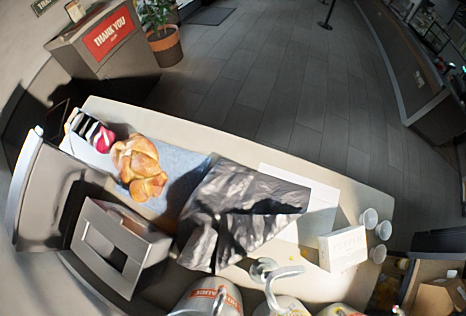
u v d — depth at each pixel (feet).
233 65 5.927
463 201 3.425
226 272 1.223
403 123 5.147
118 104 1.780
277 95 5.426
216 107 5.272
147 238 0.902
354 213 1.347
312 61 6.115
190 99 5.402
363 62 6.409
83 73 2.976
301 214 1.268
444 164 4.542
